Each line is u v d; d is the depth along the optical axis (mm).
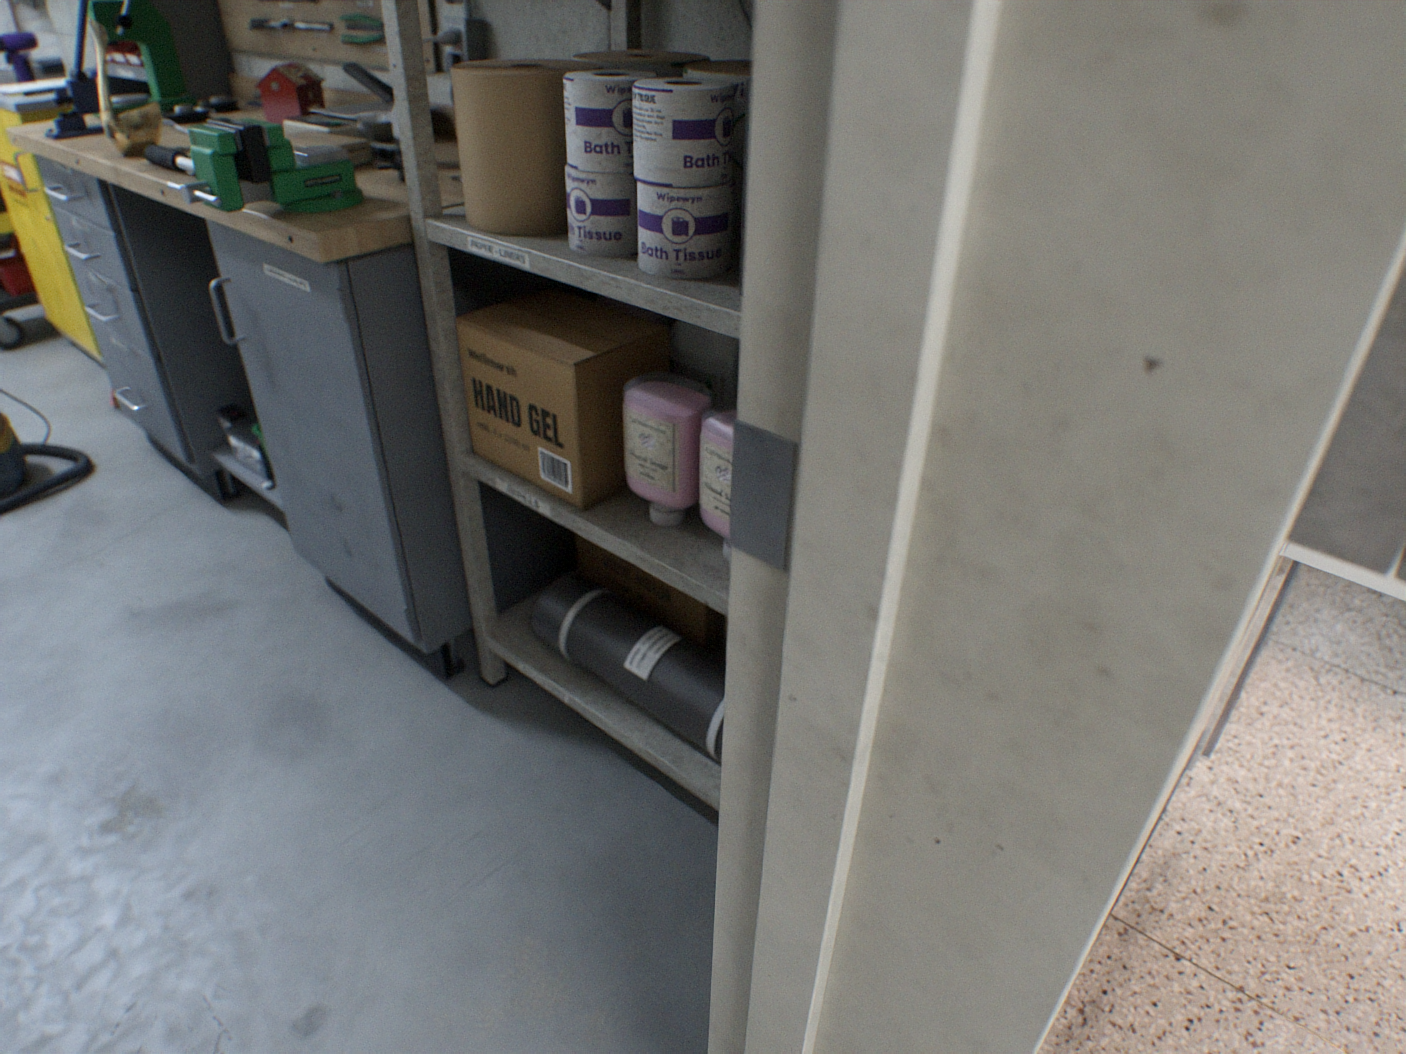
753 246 365
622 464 1334
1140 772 344
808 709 441
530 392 1271
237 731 1618
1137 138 254
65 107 2492
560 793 1519
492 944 1280
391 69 1146
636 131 965
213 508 2263
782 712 456
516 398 1301
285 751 1581
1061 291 289
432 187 1229
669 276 1022
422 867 1387
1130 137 255
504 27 1627
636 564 1242
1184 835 1459
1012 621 356
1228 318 258
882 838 468
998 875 421
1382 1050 1147
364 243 1231
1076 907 396
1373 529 336
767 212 353
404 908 1325
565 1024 1184
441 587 1627
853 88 291
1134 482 299
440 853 1410
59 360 3080
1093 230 274
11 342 3153
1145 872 1398
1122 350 283
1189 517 291
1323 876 1387
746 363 394
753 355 389
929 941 478
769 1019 611
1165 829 1469
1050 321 295
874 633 389
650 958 1268
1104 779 357
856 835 482
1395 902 1343
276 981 1219
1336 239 231
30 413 2719
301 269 1319
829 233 321
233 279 1510
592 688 1553
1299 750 1621
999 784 397
